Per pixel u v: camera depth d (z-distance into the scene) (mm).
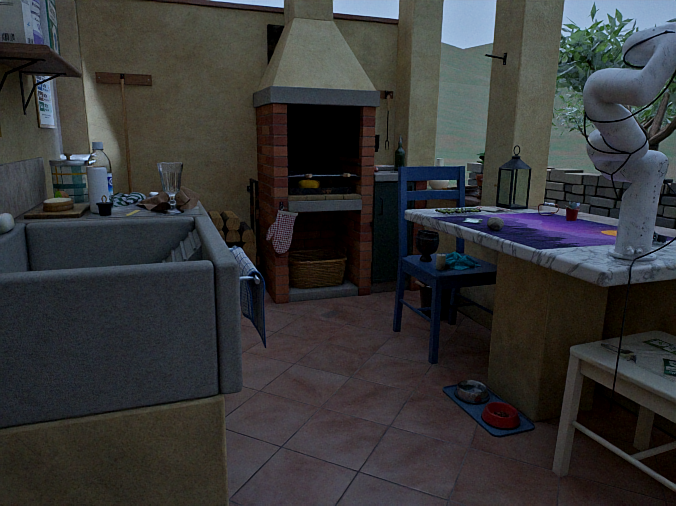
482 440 1873
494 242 1789
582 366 1576
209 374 1038
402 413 2050
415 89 3722
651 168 1403
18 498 963
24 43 1324
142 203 1775
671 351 1561
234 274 1011
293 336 2825
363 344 2729
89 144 3312
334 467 1708
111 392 979
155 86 3368
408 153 3813
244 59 3517
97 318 942
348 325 3002
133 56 3287
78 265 1453
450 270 2513
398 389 2245
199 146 3541
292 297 3403
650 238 1462
